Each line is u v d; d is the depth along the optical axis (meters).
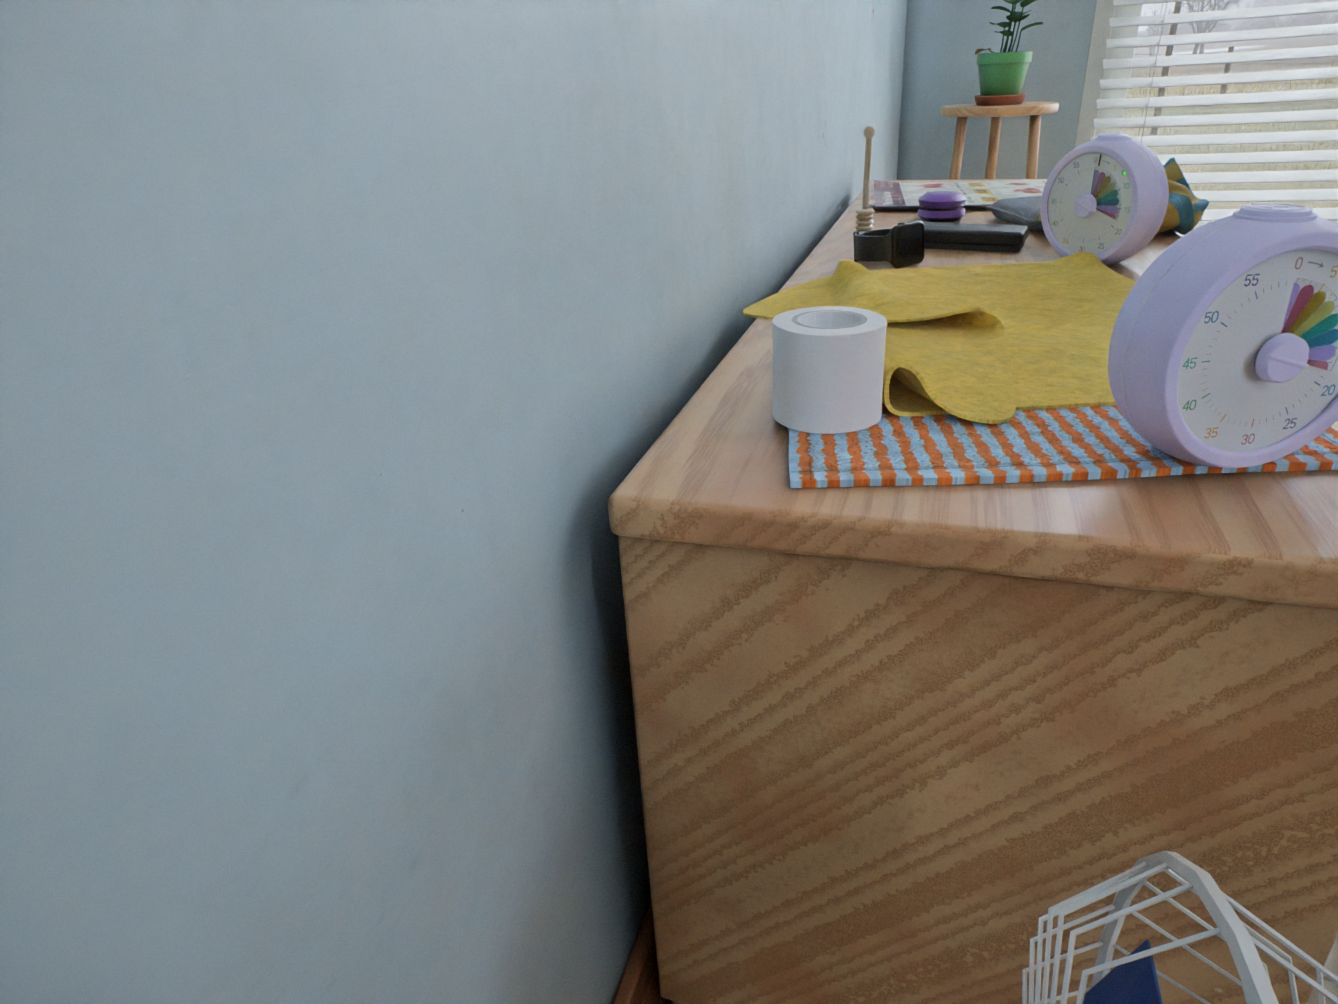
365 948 0.286
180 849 0.208
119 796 0.191
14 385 0.161
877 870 0.465
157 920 0.204
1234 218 0.348
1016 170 2.309
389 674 0.286
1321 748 0.361
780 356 0.432
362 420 0.261
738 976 0.540
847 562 0.386
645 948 0.584
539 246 0.363
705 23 0.558
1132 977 0.313
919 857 0.452
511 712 0.377
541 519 0.389
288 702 0.240
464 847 0.346
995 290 0.692
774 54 0.763
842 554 0.368
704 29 0.557
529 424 0.369
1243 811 0.385
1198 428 0.365
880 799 0.442
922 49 2.245
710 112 0.588
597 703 0.480
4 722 0.165
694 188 0.568
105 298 0.177
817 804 0.456
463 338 0.312
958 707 0.403
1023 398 0.460
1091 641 0.369
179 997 0.212
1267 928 0.241
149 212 0.185
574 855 0.466
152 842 0.200
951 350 0.534
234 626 0.219
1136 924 0.431
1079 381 0.480
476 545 0.335
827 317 0.450
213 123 0.199
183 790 0.208
